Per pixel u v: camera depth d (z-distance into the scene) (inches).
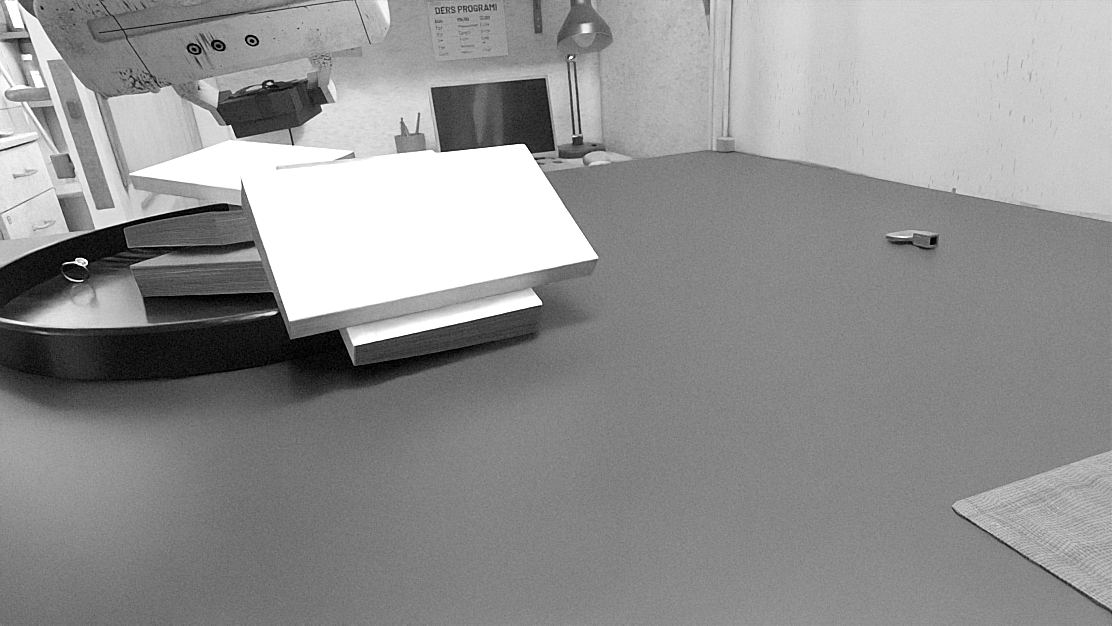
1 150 99.55
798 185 28.50
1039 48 22.24
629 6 71.28
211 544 9.68
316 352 15.55
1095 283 16.39
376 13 17.51
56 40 16.80
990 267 17.88
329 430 12.38
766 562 8.61
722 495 9.89
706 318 16.01
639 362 14.09
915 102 26.67
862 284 17.37
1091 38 20.72
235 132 19.29
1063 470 9.89
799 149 33.56
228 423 12.89
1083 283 16.44
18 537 10.18
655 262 20.22
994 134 24.26
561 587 8.44
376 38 18.17
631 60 73.01
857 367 13.25
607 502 9.91
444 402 13.06
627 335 15.41
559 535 9.33
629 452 11.06
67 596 8.96
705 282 18.31
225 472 11.35
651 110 70.69
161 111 56.53
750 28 35.19
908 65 26.63
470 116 71.89
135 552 9.65
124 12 16.51
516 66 78.32
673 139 67.38
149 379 14.97
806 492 9.83
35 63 149.95
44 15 16.28
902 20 26.58
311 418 12.84
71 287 20.98
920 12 25.79
